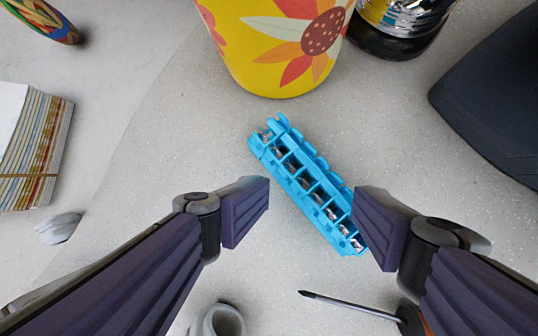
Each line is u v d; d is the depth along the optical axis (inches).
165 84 5.07
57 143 10.11
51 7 10.33
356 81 4.48
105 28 11.69
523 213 3.62
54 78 11.43
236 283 4.07
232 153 4.52
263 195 2.70
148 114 4.98
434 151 4.02
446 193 3.84
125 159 4.86
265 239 4.16
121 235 4.54
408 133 4.16
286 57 2.82
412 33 3.63
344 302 3.33
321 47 2.78
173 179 4.59
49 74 11.52
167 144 4.75
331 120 4.40
